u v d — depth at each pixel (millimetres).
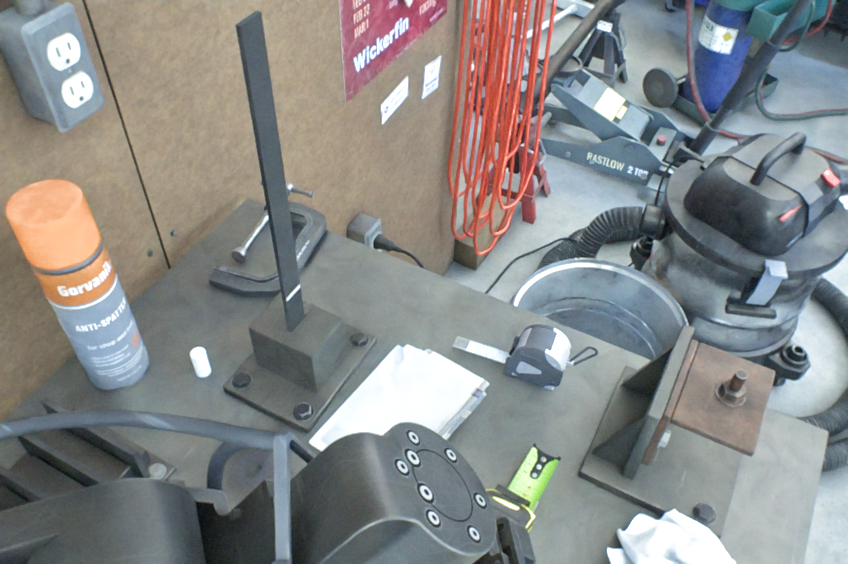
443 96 1622
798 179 1564
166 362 828
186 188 963
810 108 2739
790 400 1842
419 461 277
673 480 729
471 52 1549
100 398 793
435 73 1536
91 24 744
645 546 676
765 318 1643
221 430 272
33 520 250
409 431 287
